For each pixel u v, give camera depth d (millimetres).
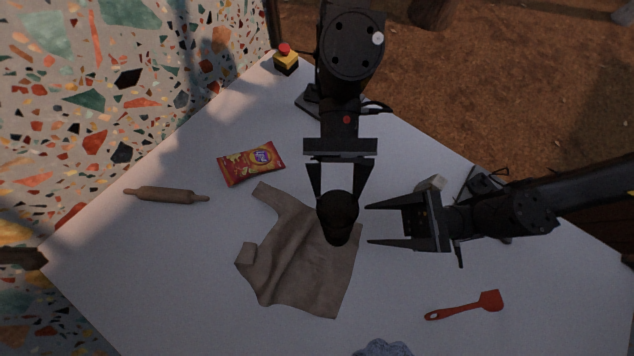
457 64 1965
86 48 371
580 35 2221
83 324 445
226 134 628
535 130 1766
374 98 1771
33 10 304
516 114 1811
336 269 505
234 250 523
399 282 522
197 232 531
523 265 555
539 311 521
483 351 485
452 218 305
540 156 1683
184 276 497
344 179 604
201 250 518
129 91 465
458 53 2015
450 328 496
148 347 448
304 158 618
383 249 546
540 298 531
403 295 513
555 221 247
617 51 2173
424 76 1889
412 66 1921
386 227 566
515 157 1665
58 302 449
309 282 502
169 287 488
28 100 351
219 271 505
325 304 462
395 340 481
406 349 472
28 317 390
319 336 474
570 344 501
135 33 414
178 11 451
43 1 306
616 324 522
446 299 516
